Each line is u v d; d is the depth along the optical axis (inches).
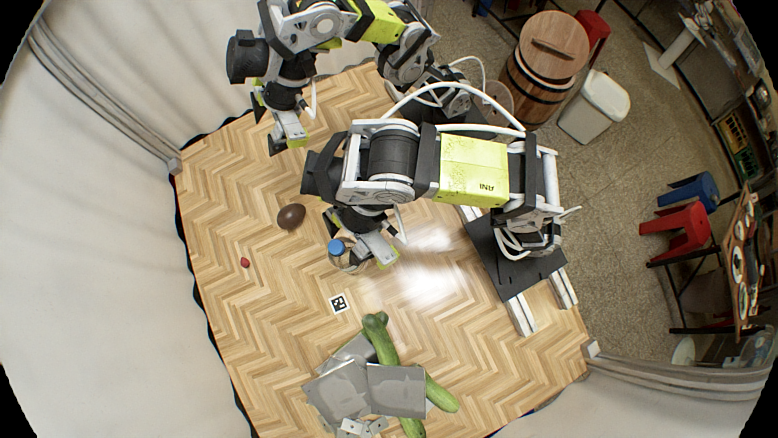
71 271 11.75
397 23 13.40
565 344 25.18
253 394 24.40
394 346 23.84
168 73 20.93
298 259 27.65
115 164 19.75
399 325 26.09
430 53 17.68
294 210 26.63
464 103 24.60
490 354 25.25
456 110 25.22
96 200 16.55
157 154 27.10
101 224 16.13
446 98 22.67
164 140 27.30
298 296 26.80
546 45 48.92
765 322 25.44
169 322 20.30
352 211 15.41
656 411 12.36
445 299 26.60
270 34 10.78
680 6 53.58
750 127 52.32
